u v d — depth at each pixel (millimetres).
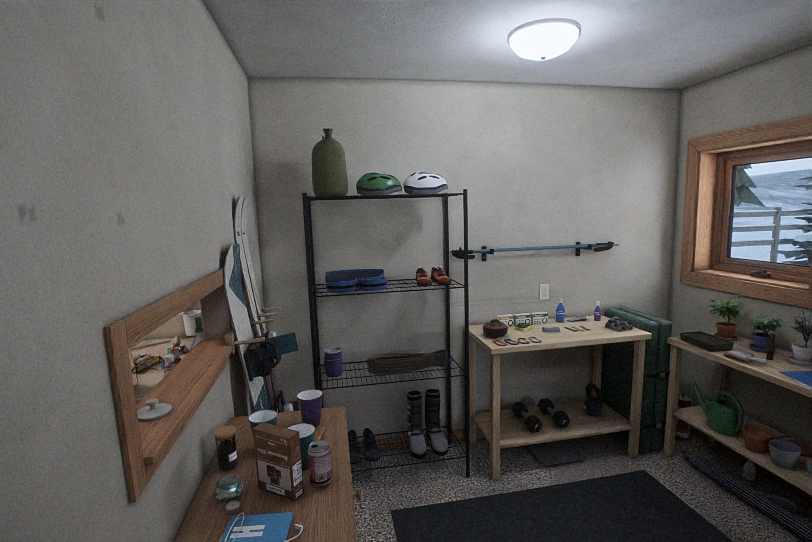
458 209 2803
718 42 2095
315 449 1214
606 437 3002
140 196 972
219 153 1732
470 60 2312
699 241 2937
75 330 694
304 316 2719
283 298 2681
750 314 2560
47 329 623
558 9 1727
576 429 2708
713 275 2805
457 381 2970
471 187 2798
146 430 1000
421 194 2324
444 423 2997
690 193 2933
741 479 2463
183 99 1307
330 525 1071
